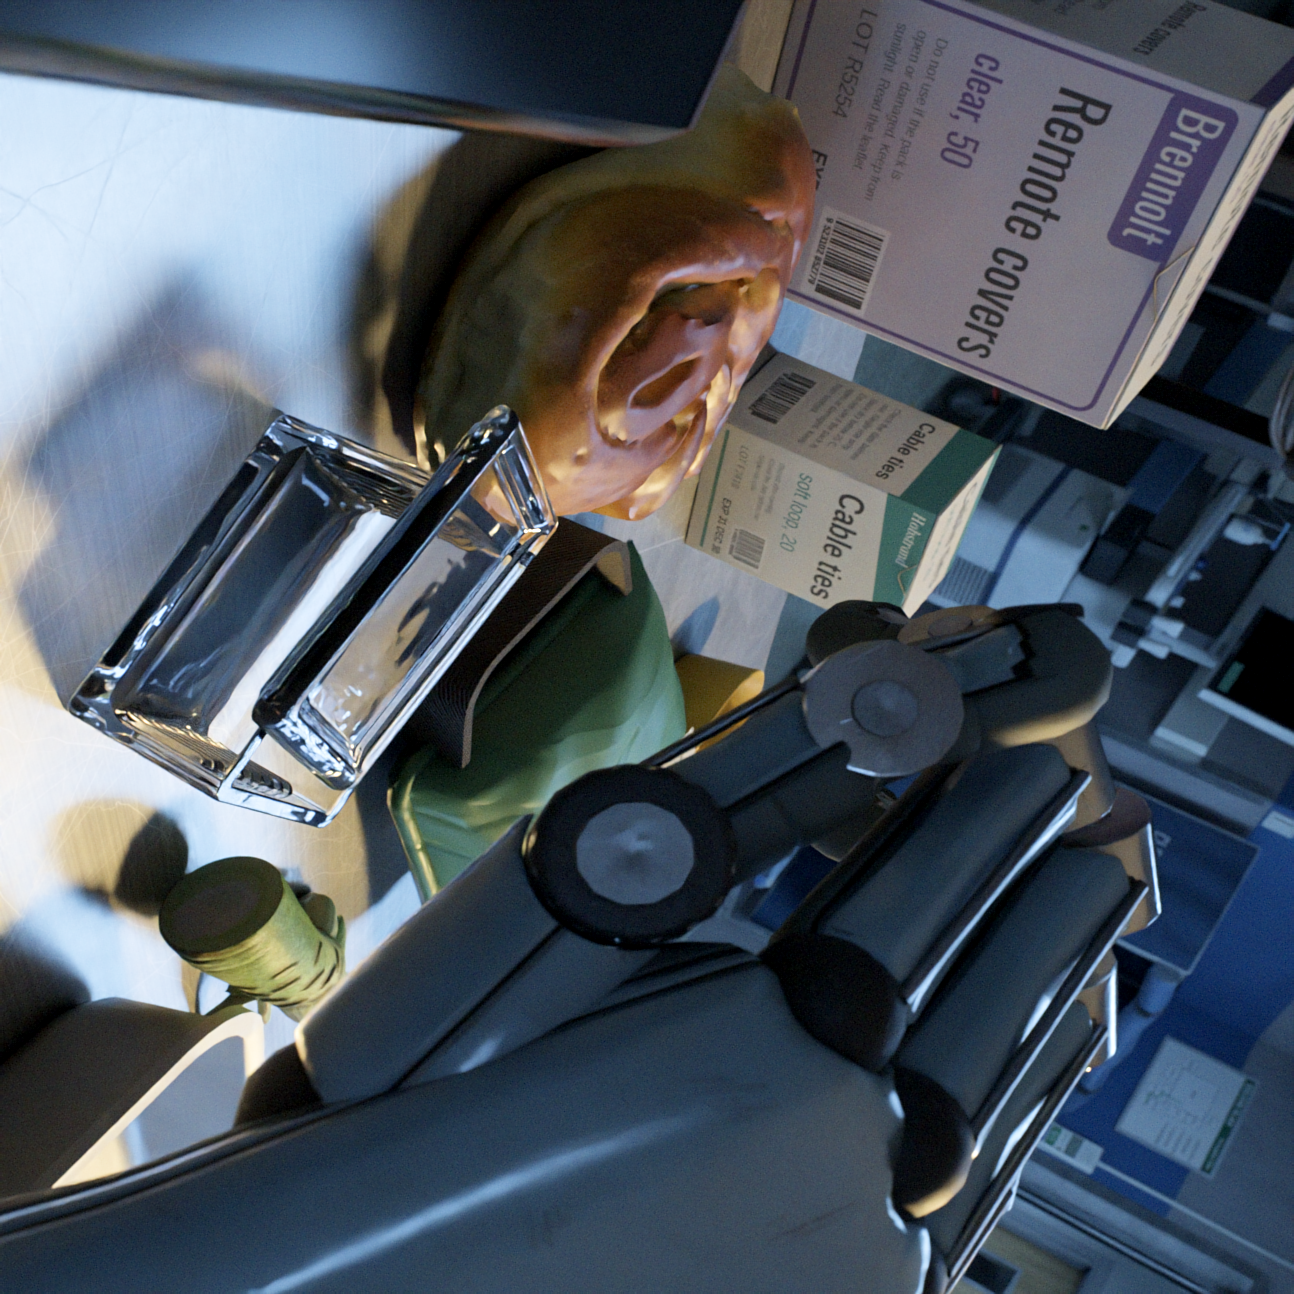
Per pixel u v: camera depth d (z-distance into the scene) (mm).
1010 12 519
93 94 316
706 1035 206
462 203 442
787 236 505
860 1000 211
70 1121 469
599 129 198
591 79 186
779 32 550
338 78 149
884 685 226
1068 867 260
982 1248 9665
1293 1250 6037
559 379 447
